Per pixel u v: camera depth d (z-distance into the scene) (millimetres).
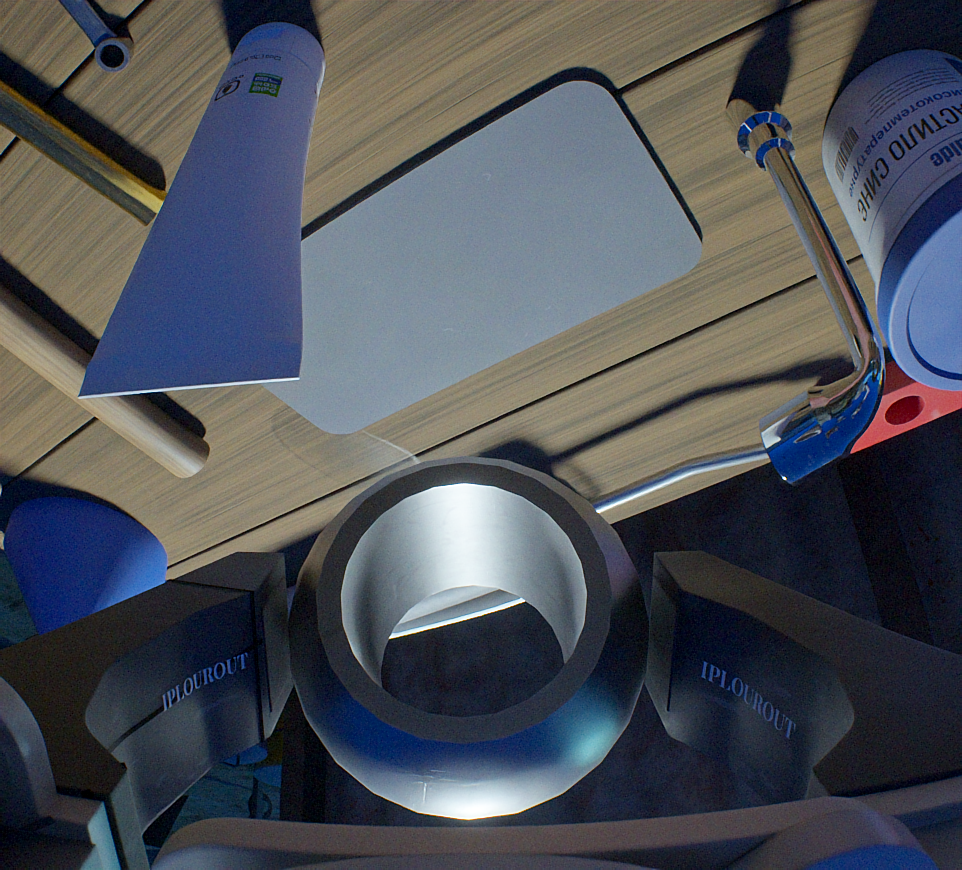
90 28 274
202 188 225
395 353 440
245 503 560
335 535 128
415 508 135
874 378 231
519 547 148
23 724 59
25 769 58
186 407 475
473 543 152
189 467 483
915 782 63
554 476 545
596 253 388
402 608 164
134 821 67
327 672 118
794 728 96
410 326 424
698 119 331
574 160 345
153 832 3224
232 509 565
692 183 359
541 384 470
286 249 219
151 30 284
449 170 348
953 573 792
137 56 293
